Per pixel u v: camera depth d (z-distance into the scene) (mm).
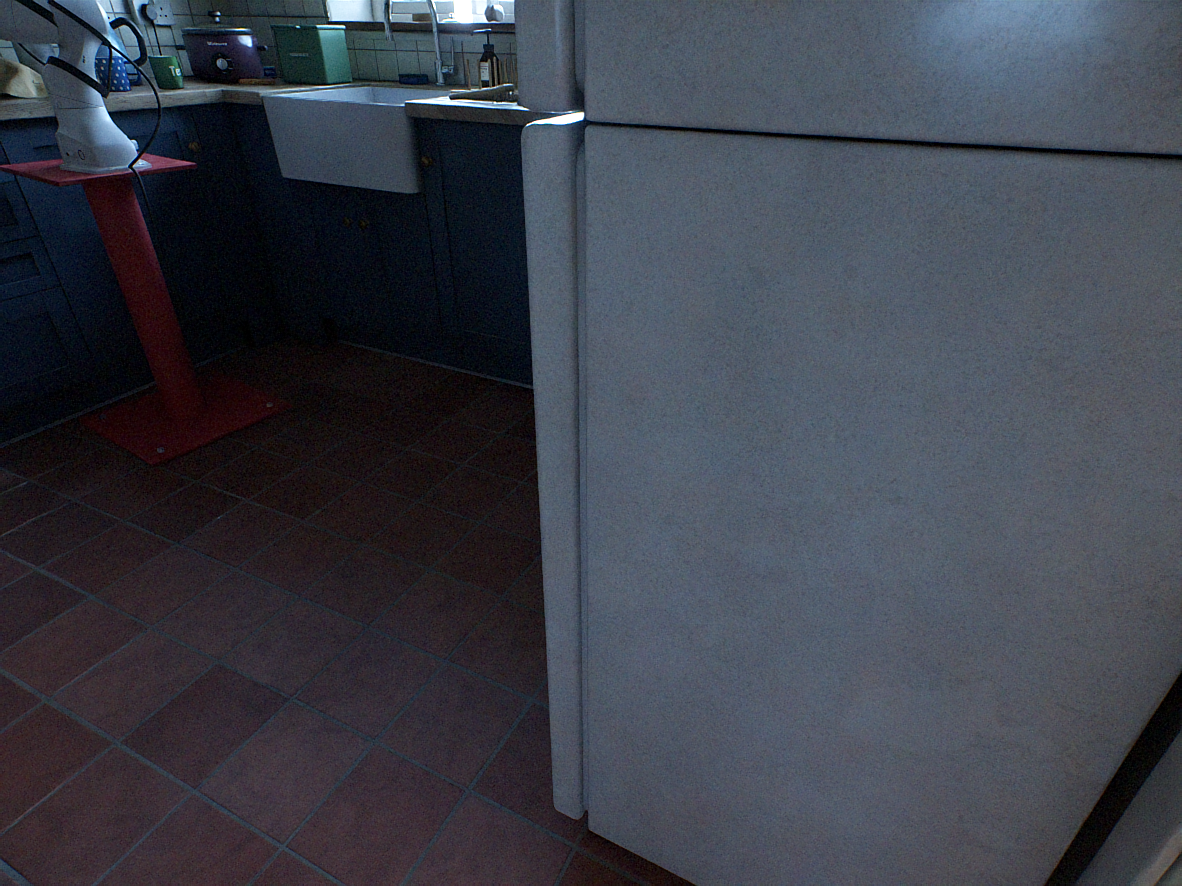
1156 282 436
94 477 1971
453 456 2074
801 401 580
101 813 1139
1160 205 418
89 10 1724
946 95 439
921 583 609
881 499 589
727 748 833
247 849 1089
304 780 1186
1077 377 480
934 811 728
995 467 533
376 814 1135
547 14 527
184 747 1241
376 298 2514
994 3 409
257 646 1440
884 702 690
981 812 700
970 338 498
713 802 896
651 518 717
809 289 534
